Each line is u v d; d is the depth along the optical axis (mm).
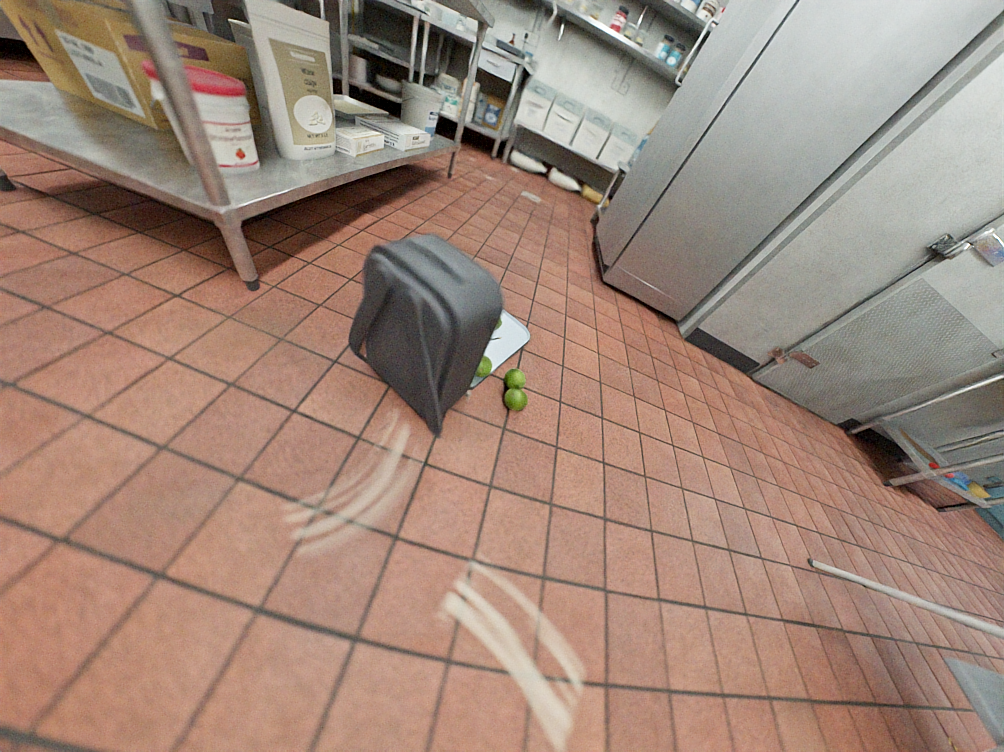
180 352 510
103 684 246
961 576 1096
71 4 438
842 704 521
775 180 973
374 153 1013
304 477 469
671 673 461
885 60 674
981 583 1132
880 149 775
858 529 1004
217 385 501
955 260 865
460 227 1354
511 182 2327
